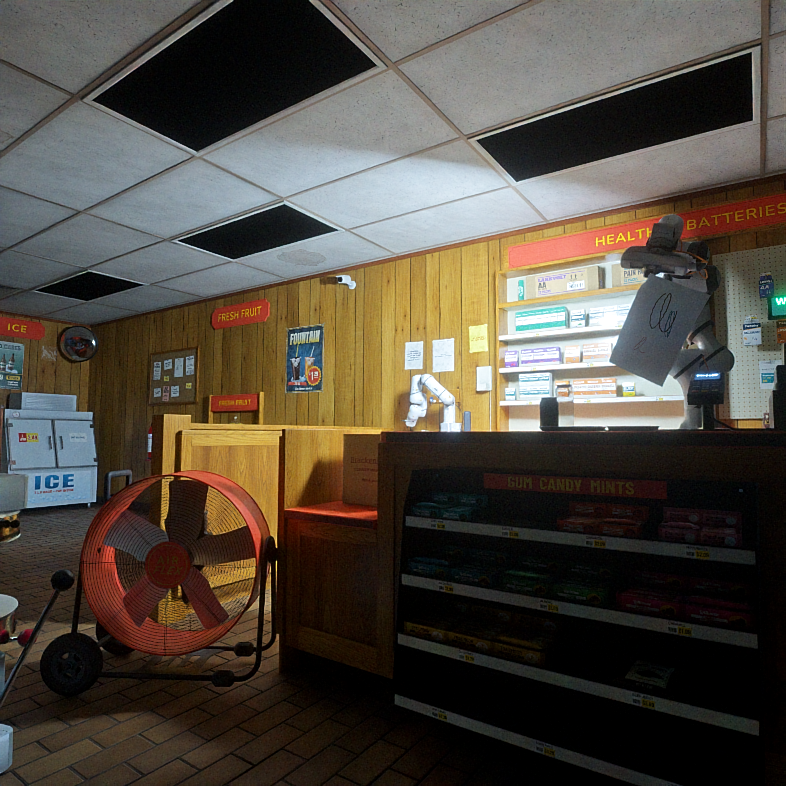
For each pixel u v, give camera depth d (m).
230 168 2.869
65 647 1.802
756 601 1.204
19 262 4.447
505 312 3.700
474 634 1.435
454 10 1.778
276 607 2.075
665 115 2.347
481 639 1.398
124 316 6.527
